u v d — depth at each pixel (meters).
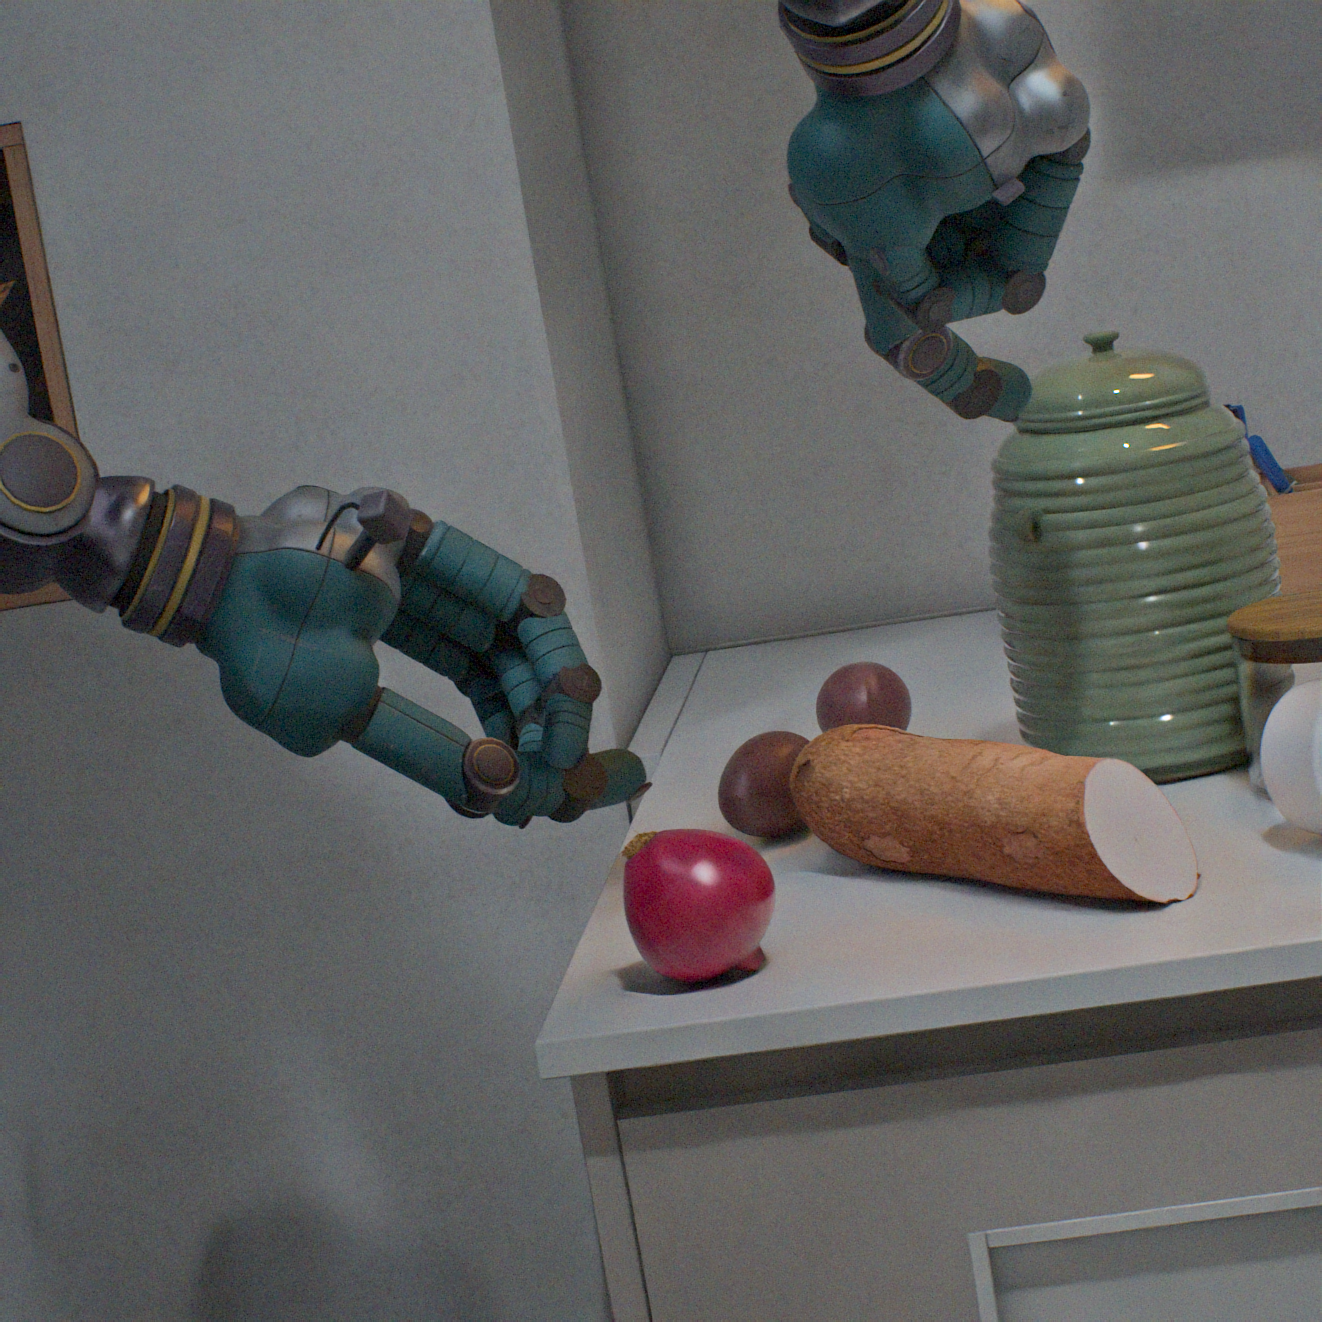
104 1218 2.356
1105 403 1.907
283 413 2.230
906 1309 1.662
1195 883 1.700
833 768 1.836
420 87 2.179
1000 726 2.159
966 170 1.654
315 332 2.218
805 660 2.491
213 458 2.241
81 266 2.225
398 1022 2.304
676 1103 1.669
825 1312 1.667
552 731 1.862
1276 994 1.660
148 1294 2.363
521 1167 2.315
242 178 2.203
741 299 2.545
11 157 2.214
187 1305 2.362
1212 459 1.910
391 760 1.861
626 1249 1.671
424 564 1.882
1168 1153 1.633
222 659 1.844
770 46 2.506
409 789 2.271
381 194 2.196
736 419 2.563
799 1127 1.649
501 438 2.219
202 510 1.839
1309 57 2.466
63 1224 2.360
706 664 2.541
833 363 2.547
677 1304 1.674
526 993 2.291
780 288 2.540
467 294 2.202
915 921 1.736
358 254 2.205
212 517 1.838
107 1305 2.368
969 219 1.750
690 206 2.535
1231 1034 1.627
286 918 2.298
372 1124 2.321
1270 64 2.470
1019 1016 1.609
